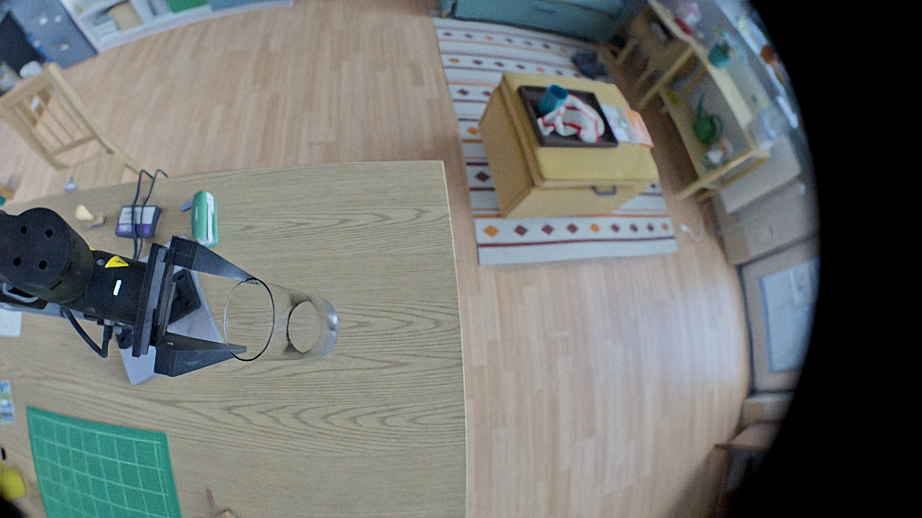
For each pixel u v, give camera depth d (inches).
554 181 36.68
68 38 59.39
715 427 38.10
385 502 15.51
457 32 67.64
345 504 15.45
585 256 50.28
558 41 68.81
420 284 19.69
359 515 15.22
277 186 21.74
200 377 17.70
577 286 48.78
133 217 20.17
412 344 18.57
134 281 8.97
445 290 19.57
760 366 38.25
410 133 57.63
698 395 41.02
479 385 44.23
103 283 8.34
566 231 51.65
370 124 58.22
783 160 29.27
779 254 36.10
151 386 17.33
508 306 47.91
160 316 9.22
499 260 50.07
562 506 37.00
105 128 59.96
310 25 68.44
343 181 21.85
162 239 20.52
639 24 53.16
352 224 20.88
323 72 62.75
